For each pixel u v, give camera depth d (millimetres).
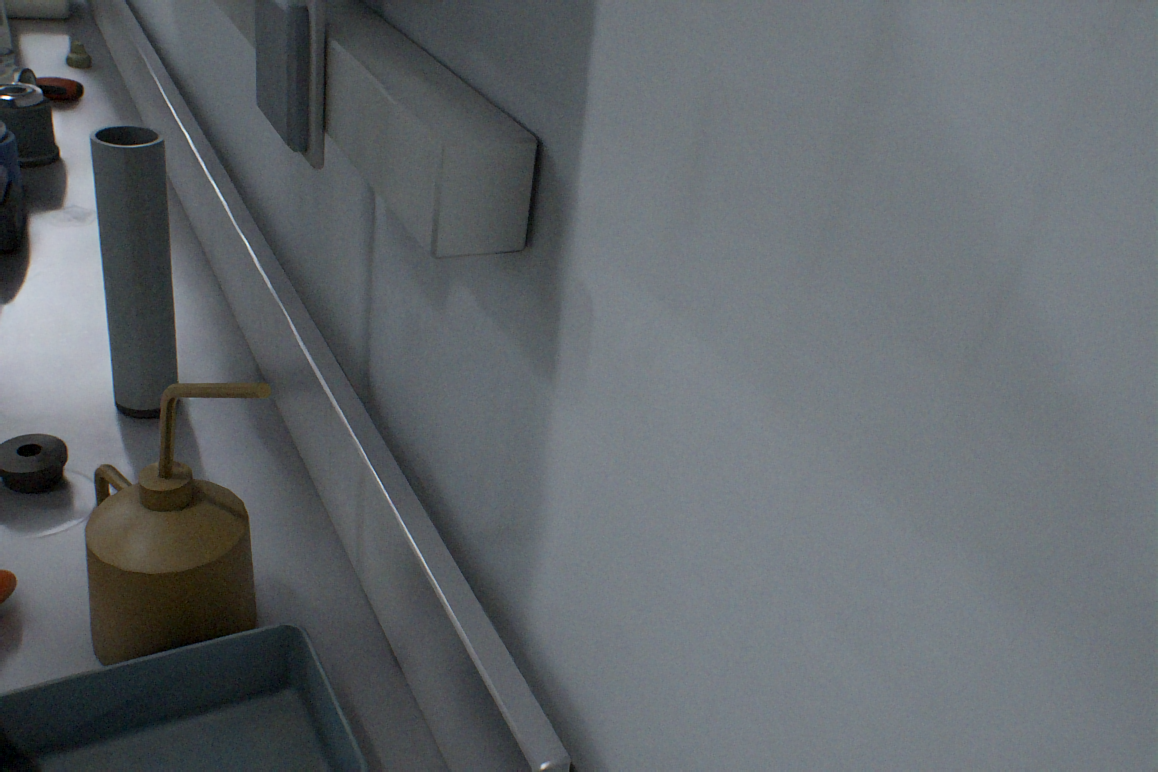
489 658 487
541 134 437
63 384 796
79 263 965
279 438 770
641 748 425
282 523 690
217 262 955
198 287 954
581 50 399
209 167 959
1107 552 227
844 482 299
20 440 698
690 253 352
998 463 250
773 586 334
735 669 359
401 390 642
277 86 562
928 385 266
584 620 457
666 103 354
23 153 1132
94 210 1067
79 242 1001
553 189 433
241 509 576
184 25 1155
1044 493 239
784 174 305
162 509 542
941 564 270
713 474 356
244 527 566
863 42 272
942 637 273
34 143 1134
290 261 854
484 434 532
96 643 566
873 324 281
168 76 1175
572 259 426
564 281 435
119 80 1432
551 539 477
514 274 477
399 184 462
